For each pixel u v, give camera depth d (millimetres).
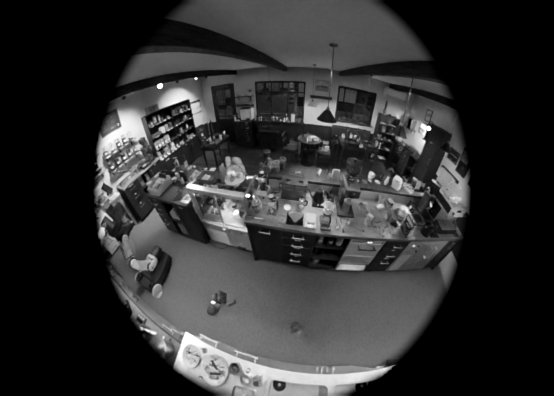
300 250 1741
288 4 462
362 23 523
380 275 1816
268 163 1972
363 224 1503
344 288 1753
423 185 1643
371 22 477
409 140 3734
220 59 1780
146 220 2506
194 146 4373
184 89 3677
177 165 2351
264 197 1809
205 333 1278
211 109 4933
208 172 1817
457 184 1834
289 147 4090
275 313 1554
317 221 1559
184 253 2081
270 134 4680
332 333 1338
